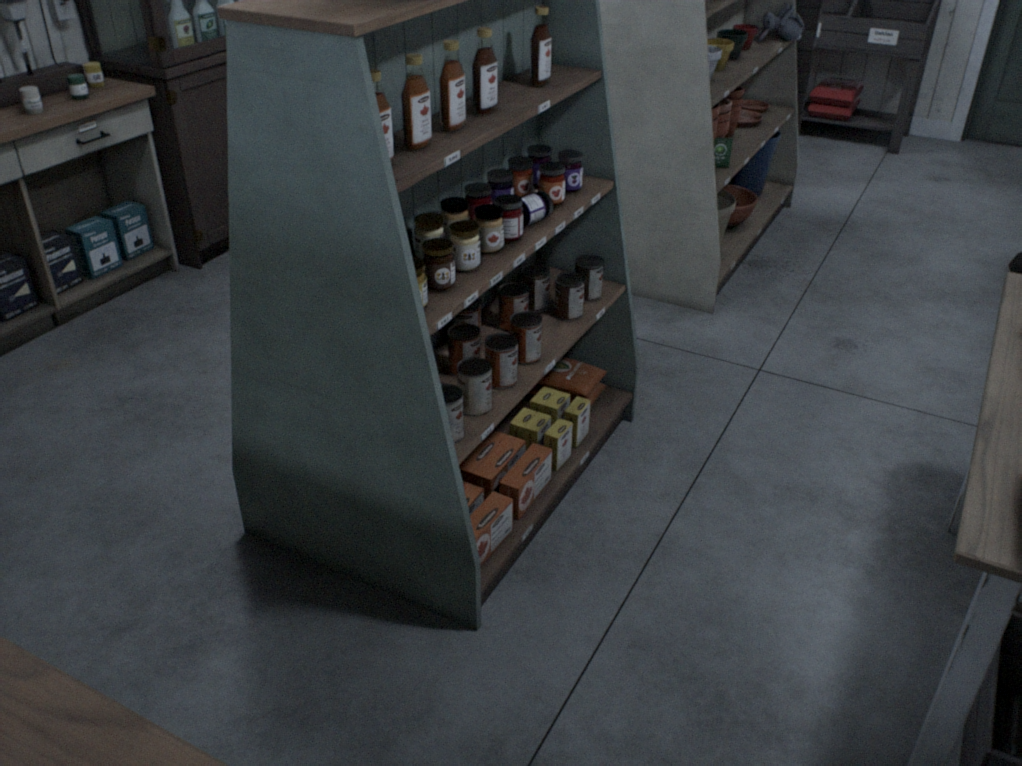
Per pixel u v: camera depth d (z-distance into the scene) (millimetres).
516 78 2428
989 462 1631
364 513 2269
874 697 2118
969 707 1646
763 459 2875
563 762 1972
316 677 2158
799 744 2012
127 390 3190
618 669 2182
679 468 2835
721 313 3685
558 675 2166
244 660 2200
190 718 2061
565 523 2619
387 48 1935
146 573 2443
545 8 2269
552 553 2515
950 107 5473
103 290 3713
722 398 3165
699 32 3180
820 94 5414
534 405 2721
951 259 4126
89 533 2574
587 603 2360
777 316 3666
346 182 1784
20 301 3407
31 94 3197
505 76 2419
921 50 5010
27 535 2566
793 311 3704
